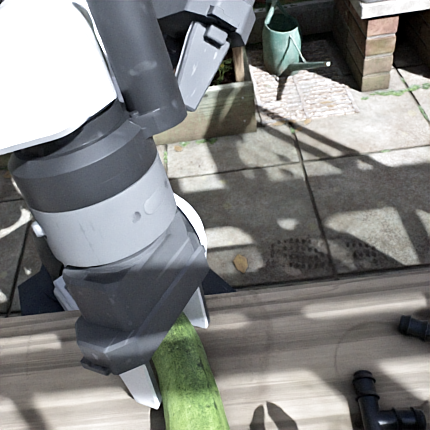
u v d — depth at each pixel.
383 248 1.408
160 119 0.303
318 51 2.153
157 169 0.316
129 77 0.292
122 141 0.289
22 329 0.467
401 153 1.660
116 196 0.292
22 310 1.232
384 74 1.870
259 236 1.503
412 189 1.544
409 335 0.409
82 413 0.403
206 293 1.190
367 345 0.408
